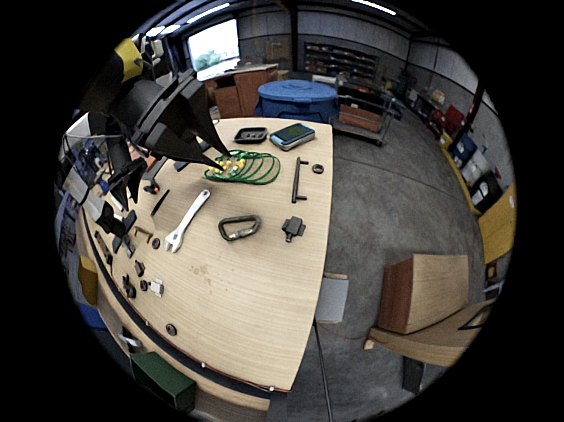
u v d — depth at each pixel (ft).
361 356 2.071
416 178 5.190
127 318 0.480
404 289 2.198
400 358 1.610
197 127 0.418
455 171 5.703
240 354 0.600
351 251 3.749
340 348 2.338
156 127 0.222
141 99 0.198
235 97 5.464
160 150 0.270
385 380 1.190
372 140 6.496
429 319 1.393
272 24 10.483
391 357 1.763
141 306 0.656
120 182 0.549
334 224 4.185
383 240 3.839
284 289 0.867
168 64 0.493
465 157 4.798
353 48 12.014
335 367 1.993
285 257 0.980
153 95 0.221
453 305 1.274
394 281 2.697
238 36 12.418
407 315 1.692
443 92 5.468
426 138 7.798
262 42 13.971
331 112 3.825
